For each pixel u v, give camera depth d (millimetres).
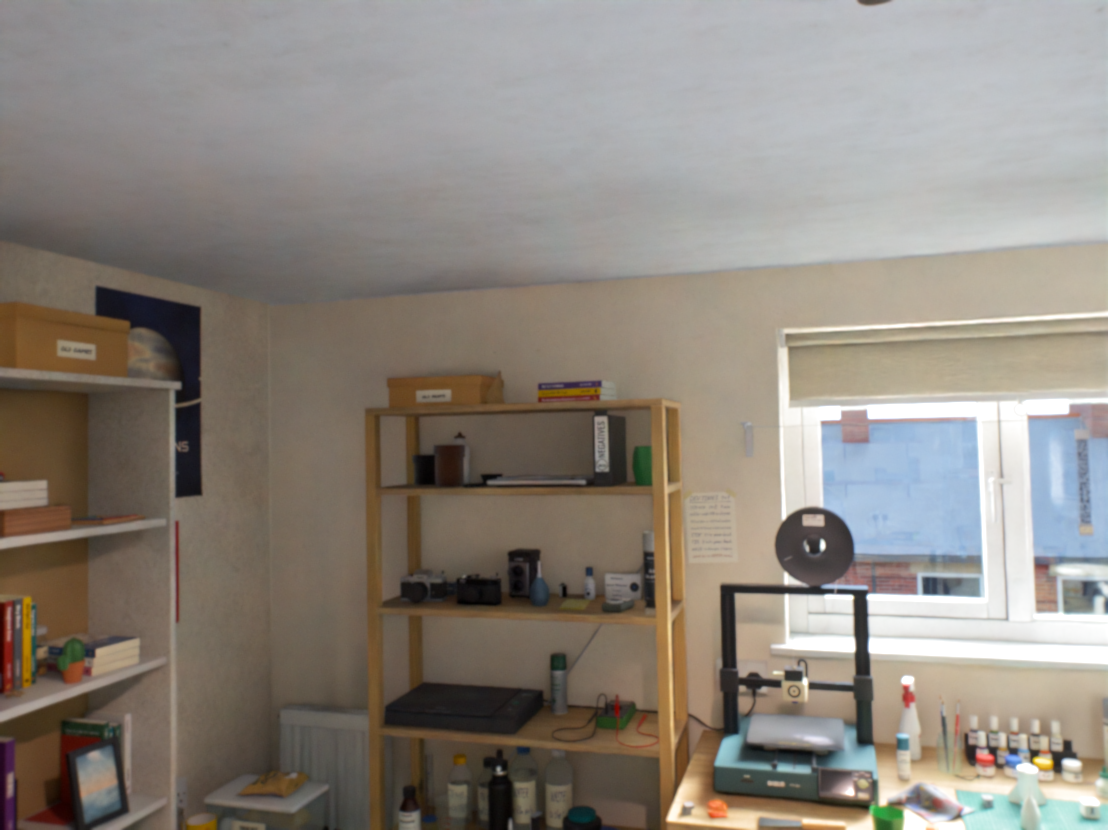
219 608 2817
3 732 2035
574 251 2365
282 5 1013
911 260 2510
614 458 2494
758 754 2201
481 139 1475
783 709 2571
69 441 2240
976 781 2191
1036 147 1578
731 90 1289
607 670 2725
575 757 2745
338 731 2886
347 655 2986
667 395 2699
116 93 1253
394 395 2645
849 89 1295
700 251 2399
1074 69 1240
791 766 2117
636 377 2729
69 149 1481
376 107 1325
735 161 1622
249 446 2990
